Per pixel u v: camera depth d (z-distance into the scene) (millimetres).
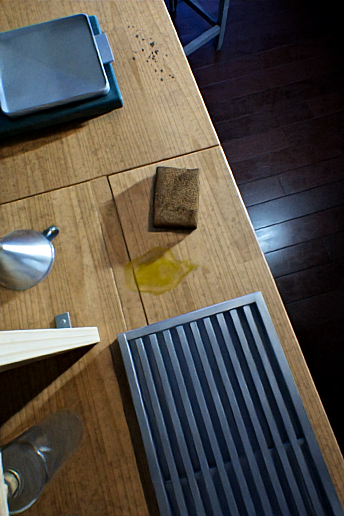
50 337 248
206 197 444
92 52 469
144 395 364
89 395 379
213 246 425
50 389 382
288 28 1659
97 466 359
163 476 339
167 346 362
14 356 188
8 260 373
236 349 374
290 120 1512
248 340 376
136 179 453
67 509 349
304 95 1548
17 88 454
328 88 1556
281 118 1516
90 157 464
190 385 365
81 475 357
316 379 1208
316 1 1704
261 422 355
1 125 442
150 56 510
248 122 1514
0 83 454
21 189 453
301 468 327
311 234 1361
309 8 1692
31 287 414
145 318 402
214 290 409
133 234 431
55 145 471
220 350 374
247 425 354
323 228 1366
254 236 427
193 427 339
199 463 331
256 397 361
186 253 423
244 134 1497
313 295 1292
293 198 1406
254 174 1441
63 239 432
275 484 324
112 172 457
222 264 418
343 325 1258
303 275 1315
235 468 328
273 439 336
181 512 319
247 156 1466
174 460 336
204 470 329
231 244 425
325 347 1238
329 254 1336
